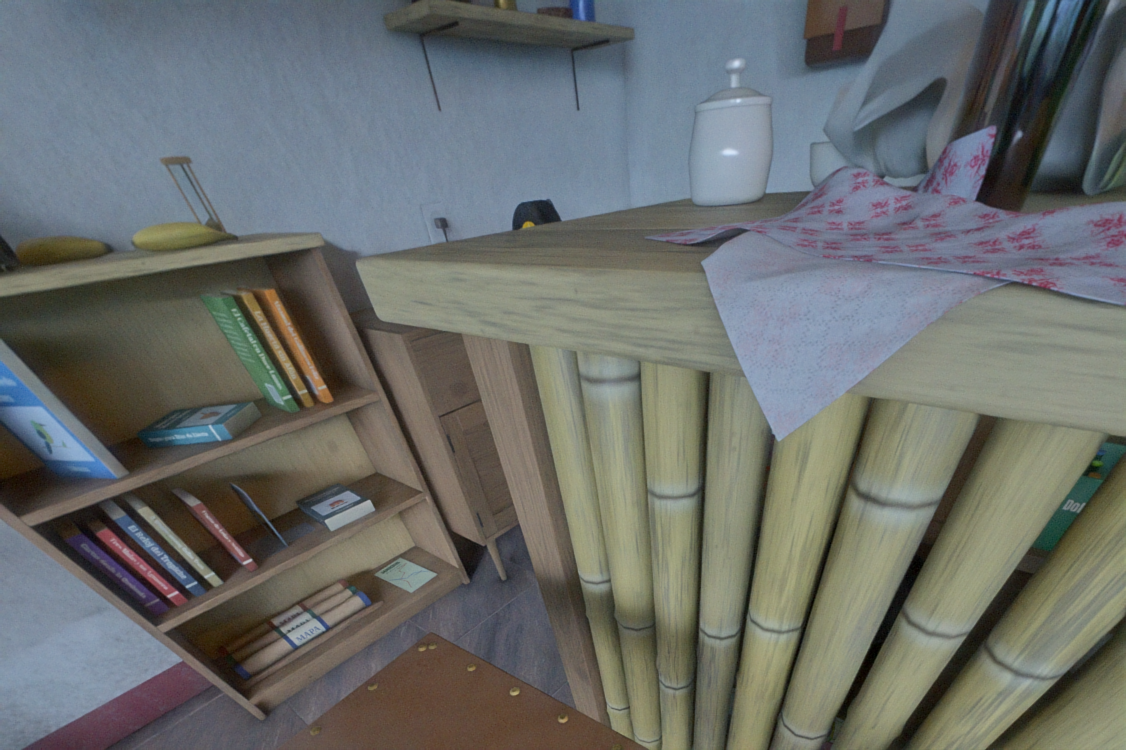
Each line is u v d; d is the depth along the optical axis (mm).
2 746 1140
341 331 1126
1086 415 178
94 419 1029
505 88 1386
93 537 1048
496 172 1464
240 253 904
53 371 960
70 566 912
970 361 188
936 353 193
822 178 459
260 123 1044
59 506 868
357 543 1603
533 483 529
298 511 1395
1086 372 171
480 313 335
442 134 1314
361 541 1611
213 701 1400
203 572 1118
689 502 435
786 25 1350
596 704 861
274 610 1485
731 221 390
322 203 1179
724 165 473
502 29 1216
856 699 469
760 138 464
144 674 1301
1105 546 255
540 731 383
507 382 448
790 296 206
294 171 1117
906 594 668
